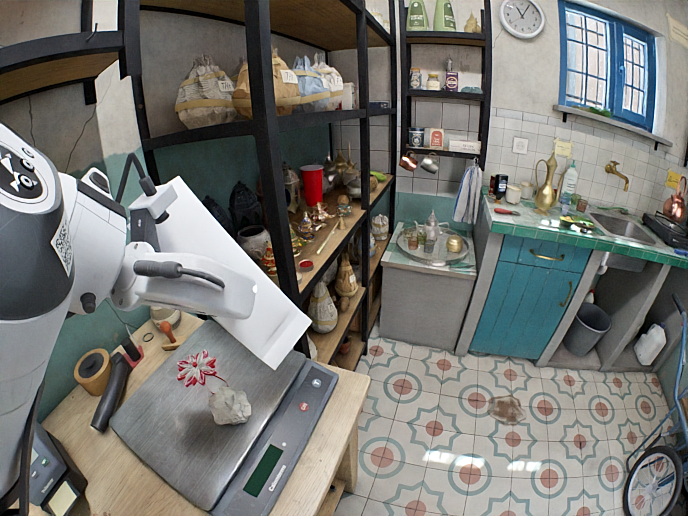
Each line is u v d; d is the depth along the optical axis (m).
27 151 0.059
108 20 0.324
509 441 0.931
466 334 1.333
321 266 0.711
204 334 0.512
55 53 0.168
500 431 0.988
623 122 0.936
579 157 1.106
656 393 0.801
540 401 1.072
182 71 0.579
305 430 0.370
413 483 0.849
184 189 0.272
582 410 0.944
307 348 0.685
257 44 0.337
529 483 0.725
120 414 0.324
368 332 1.496
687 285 0.756
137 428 0.309
